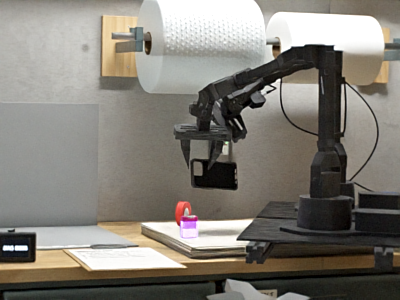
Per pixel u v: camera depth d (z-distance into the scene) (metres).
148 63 3.083
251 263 2.380
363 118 3.562
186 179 3.363
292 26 3.141
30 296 2.456
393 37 3.581
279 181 3.473
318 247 2.725
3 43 3.141
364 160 3.574
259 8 3.410
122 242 2.821
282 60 2.601
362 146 3.568
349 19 3.240
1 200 3.042
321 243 2.416
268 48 3.280
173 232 2.854
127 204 3.303
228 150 3.353
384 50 3.548
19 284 2.469
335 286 2.723
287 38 3.151
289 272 2.702
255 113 3.429
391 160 3.609
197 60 2.999
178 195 3.358
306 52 2.558
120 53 3.241
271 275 2.686
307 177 3.506
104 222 3.261
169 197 3.348
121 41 3.240
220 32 3.011
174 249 2.744
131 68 3.256
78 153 3.113
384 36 3.544
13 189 3.052
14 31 3.150
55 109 3.080
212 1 3.066
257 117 3.432
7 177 3.044
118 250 2.689
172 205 3.353
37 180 3.075
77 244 2.769
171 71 2.993
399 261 2.769
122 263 2.497
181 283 2.596
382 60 3.234
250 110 3.422
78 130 3.109
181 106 3.342
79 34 3.217
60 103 3.085
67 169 3.105
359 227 2.543
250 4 3.105
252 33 3.044
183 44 2.970
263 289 2.655
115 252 2.657
